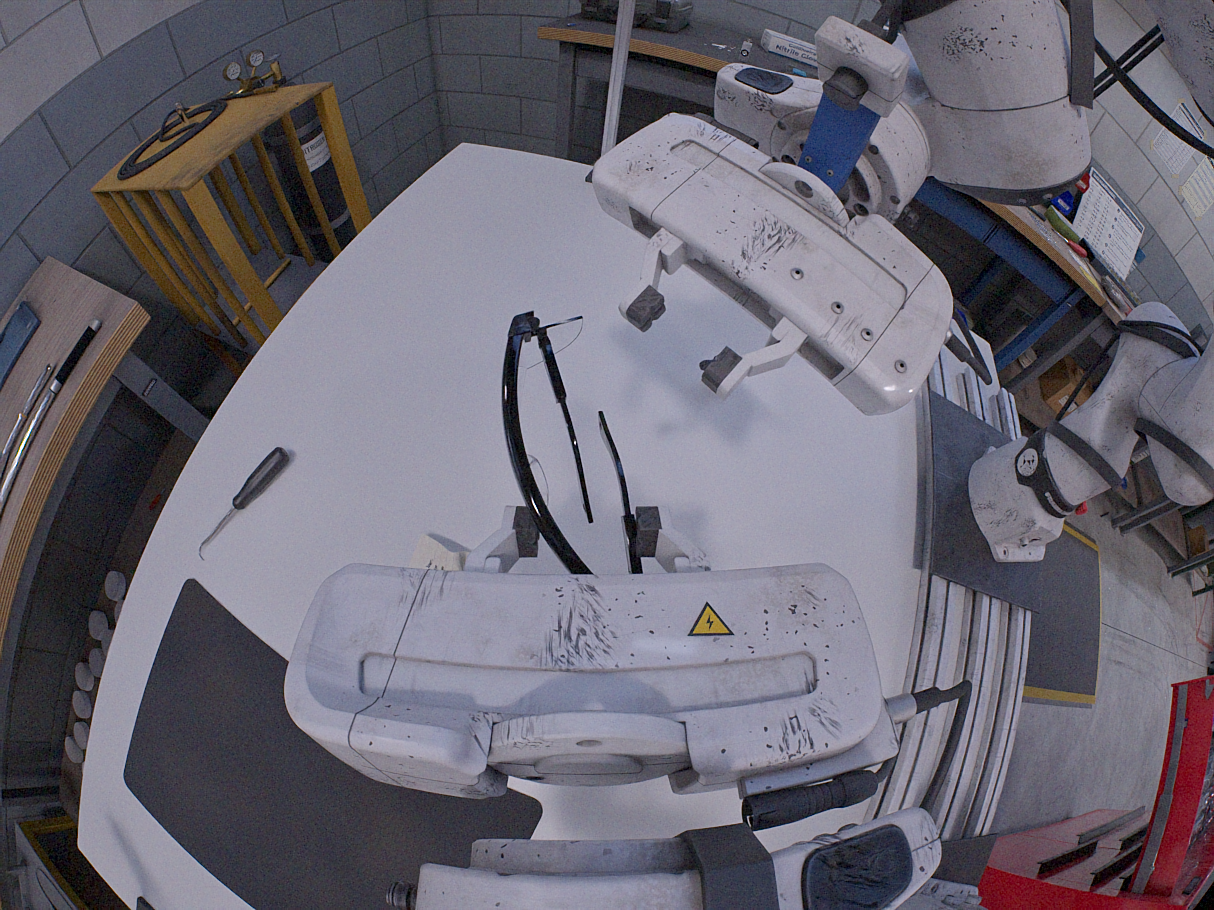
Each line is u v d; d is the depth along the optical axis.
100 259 0.585
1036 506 0.363
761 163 0.186
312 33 0.831
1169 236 0.524
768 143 0.211
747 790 0.094
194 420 0.544
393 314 0.573
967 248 1.307
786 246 0.179
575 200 0.712
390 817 0.308
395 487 0.469
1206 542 0.928
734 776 0.096
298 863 0.258
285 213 0.850
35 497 0.235
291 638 0.381
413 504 0.462
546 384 0.540
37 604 0.507
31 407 0.260
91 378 0.304
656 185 0.197
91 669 0.587
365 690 0.109
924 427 0.565
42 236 0.379
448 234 0.653
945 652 0.382
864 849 0.056
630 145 0.203
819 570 0.147
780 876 0.054
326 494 0.456
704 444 0.522
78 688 0.558
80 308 0.338
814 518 0.491
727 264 0.186
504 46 1.331
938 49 0.103
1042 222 0.764
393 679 0.114
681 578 0.148
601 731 0.091
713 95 0.911
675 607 0.137
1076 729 0.854
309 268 1.027
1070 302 0.789
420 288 0.597
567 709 0.110
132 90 0.421
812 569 0.148
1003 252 0.845
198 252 0.552
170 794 0.251
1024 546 0.403
